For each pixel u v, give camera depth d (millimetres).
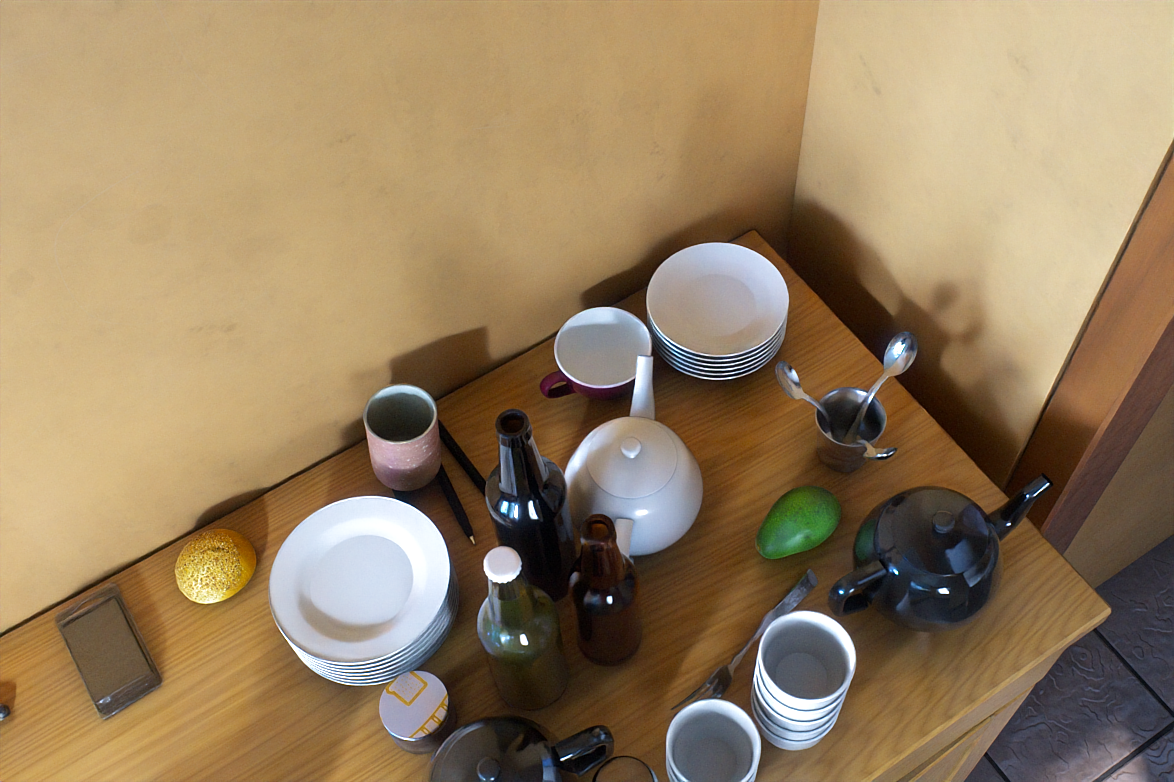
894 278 1306
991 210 1103
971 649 1123
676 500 1117
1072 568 1160
